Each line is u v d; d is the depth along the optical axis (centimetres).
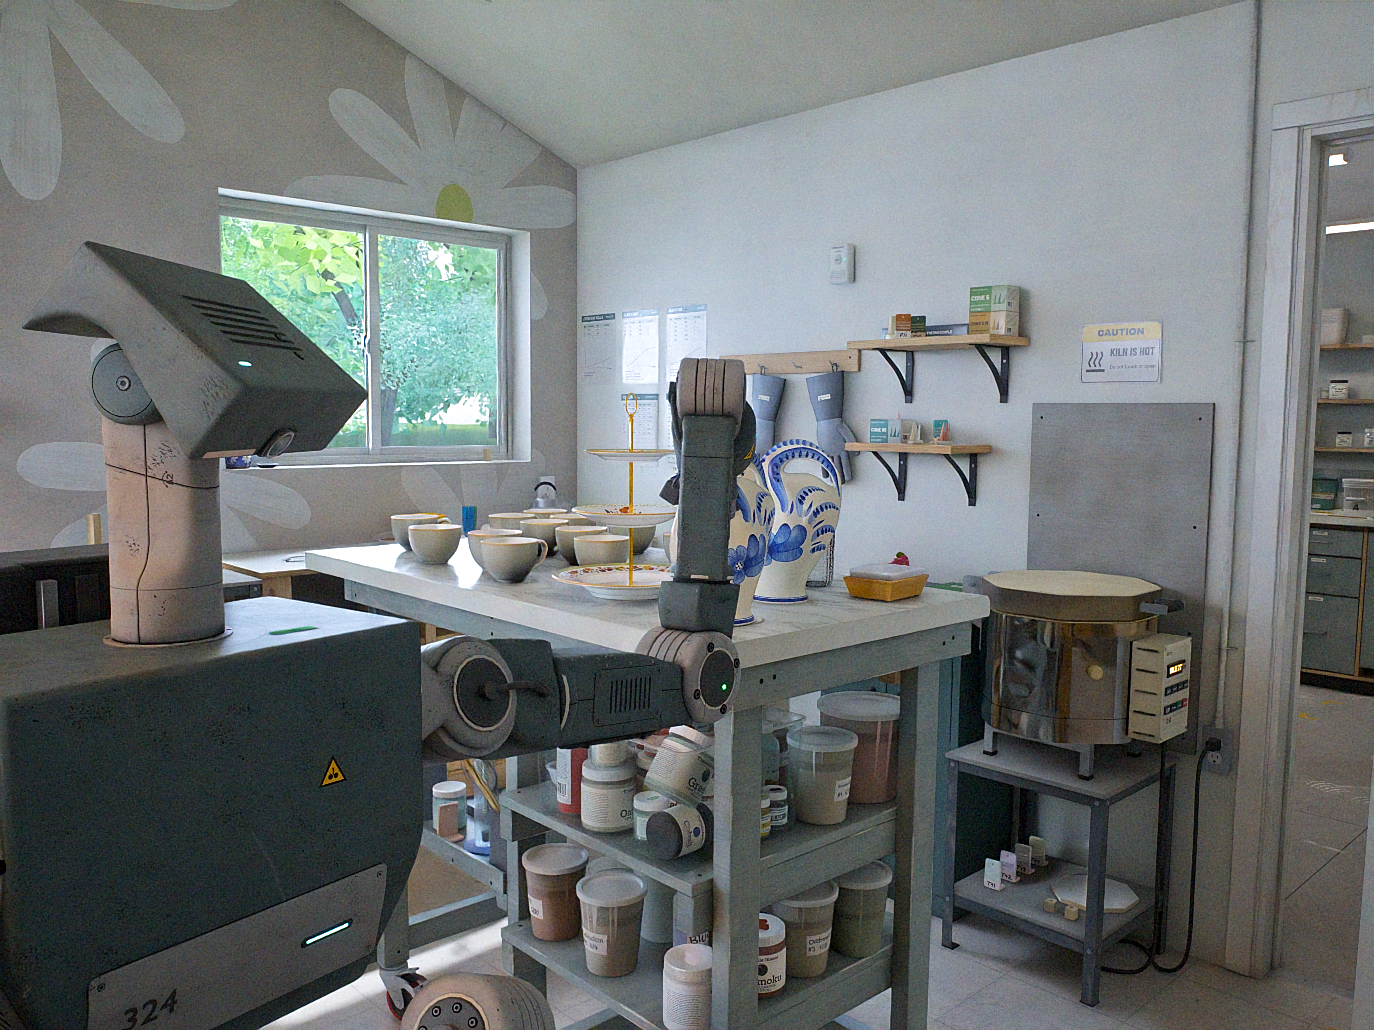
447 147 403.4
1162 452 276.6
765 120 368.6
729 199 383.5
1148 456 279.3
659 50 346.3
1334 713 513.8
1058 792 258.6
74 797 60.6
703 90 361.5
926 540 332.0
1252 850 265.9
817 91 343.6
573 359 450.5
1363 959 200.3
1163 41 271.4
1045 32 287.5
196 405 62.6
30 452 317.1
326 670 74.0
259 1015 73.6
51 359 319.2
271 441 70.5
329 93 371.0
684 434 117.3
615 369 434.2
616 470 437.3
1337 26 243.0
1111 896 275.3
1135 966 274.1
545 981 207.1
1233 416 262.7
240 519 361.1
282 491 370.2
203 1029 69.7
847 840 182.6
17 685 60.2
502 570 197.7
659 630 118.1
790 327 366.5
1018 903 274.0
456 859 215.8
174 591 70.8
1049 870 294.3
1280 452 256.3
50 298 62.7
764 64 337.6
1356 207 535.0
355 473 388.1
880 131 335.3
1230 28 259.6
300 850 73.1
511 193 424.0
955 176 317.2
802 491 178.4
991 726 271.5
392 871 79.9
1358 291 587.3
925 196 325.0
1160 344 276.5
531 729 93.7
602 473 443.9
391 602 223.5
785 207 365.0
